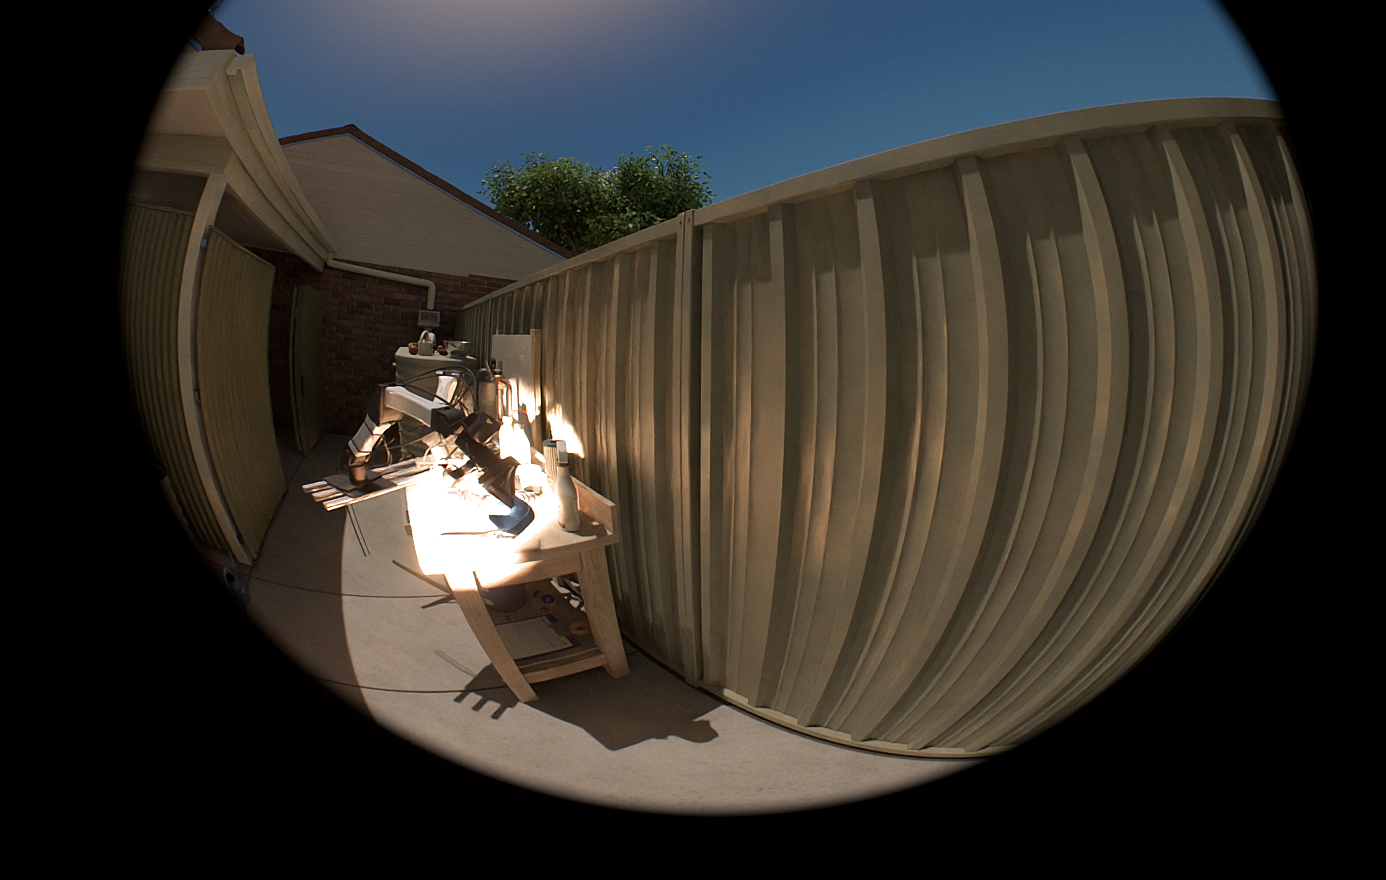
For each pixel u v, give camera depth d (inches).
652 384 36.48
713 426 30.37
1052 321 15.09
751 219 31.73
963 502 16.27
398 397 25.78
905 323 21.60
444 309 145.26
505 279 169.81
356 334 111.68
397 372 70.53
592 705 16.47
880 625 16.02
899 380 21.17
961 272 19.43
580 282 53.34
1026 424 15.04
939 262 20.40
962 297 19.22
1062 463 12.70
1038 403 14.79
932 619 13.28
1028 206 16.57
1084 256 13.94
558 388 54.92
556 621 30.50
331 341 101.44
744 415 29.24
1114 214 12.44
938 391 19.34
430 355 78.28
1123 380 10.74
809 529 22.82
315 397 83.79
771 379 28.05
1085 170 13.12
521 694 14.16
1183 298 8.70
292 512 30.48
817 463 23.90
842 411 23.53
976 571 13.41
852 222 25.15
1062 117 13.62
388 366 120.89
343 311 107.86
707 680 23.07
